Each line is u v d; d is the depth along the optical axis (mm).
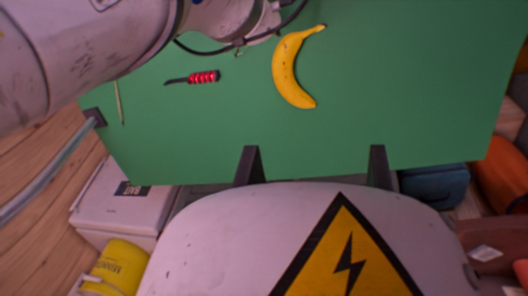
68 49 110
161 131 692
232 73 565
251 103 606
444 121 564
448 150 612
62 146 1141
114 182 1209
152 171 800
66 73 114
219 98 608
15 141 938
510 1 394
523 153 1197
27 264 941
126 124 694
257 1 284
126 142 738
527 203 1105
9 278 898
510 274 763
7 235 896
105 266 951
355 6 447
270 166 719
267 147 680
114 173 1262
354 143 638
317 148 662
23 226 938
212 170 758
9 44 90
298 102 554
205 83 588
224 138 679
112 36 133
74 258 1117
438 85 513
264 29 328
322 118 607
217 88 592
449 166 1171
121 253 1009
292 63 512
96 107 661
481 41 440
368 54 501
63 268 1060
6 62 90
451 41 452
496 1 396
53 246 1032
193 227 52
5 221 447
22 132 963
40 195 1007
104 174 1277
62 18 105
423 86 521
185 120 659
